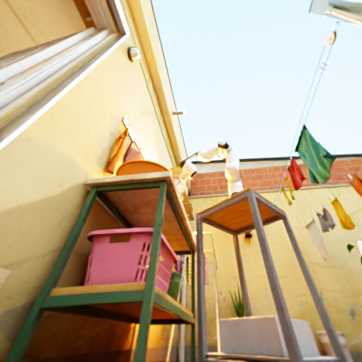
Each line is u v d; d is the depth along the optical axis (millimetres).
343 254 3050
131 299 627
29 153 726
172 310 854
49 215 785
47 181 790
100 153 1190
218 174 4801
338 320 2549
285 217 1252
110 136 1334
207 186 4578
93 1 1442
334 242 3184
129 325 1342
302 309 2654
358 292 2718
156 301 668
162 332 1988
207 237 3529
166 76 3038
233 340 822
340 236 3238
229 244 3383
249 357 715
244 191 1102
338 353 827
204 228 3663
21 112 714
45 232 761
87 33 1446
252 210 996
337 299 2688
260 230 906
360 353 2346
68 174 907
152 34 2377
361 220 3383
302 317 2601
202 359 814
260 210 1258
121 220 1245
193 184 4682
